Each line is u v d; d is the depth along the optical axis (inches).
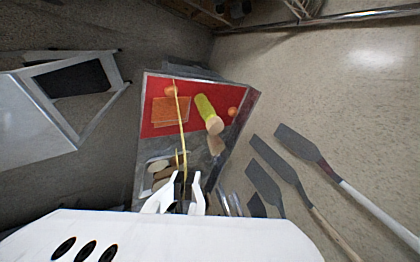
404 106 9.30
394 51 10.04
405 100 9.30
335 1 14.11
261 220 2.69
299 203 14.65
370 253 9.78
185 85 16.47
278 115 18.68
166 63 27.06
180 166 24.93
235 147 27.05
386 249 9.18
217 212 29.99
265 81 21.88
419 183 8.41
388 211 9.32
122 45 36.73
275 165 16.14
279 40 20.35
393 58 10.04
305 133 15.07
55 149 15.42
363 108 11.13
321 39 14.87
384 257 9.21
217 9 25.89
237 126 26.09
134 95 45.37
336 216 11.75
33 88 12.65
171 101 16.19
